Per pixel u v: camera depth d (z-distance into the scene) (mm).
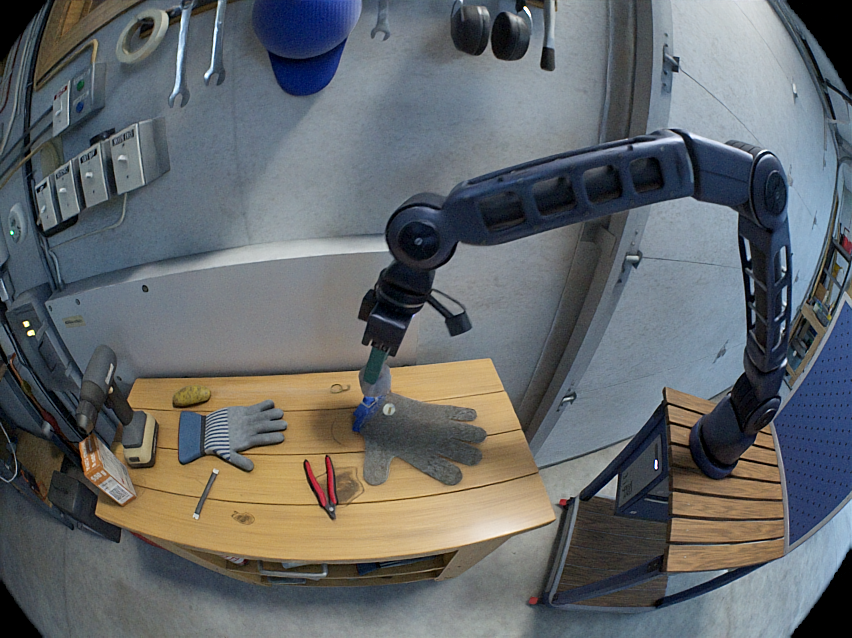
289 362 676
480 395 659
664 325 901
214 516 401
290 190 535
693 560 335
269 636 693
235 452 498
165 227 508
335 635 761
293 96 426
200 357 624
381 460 535
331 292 588
